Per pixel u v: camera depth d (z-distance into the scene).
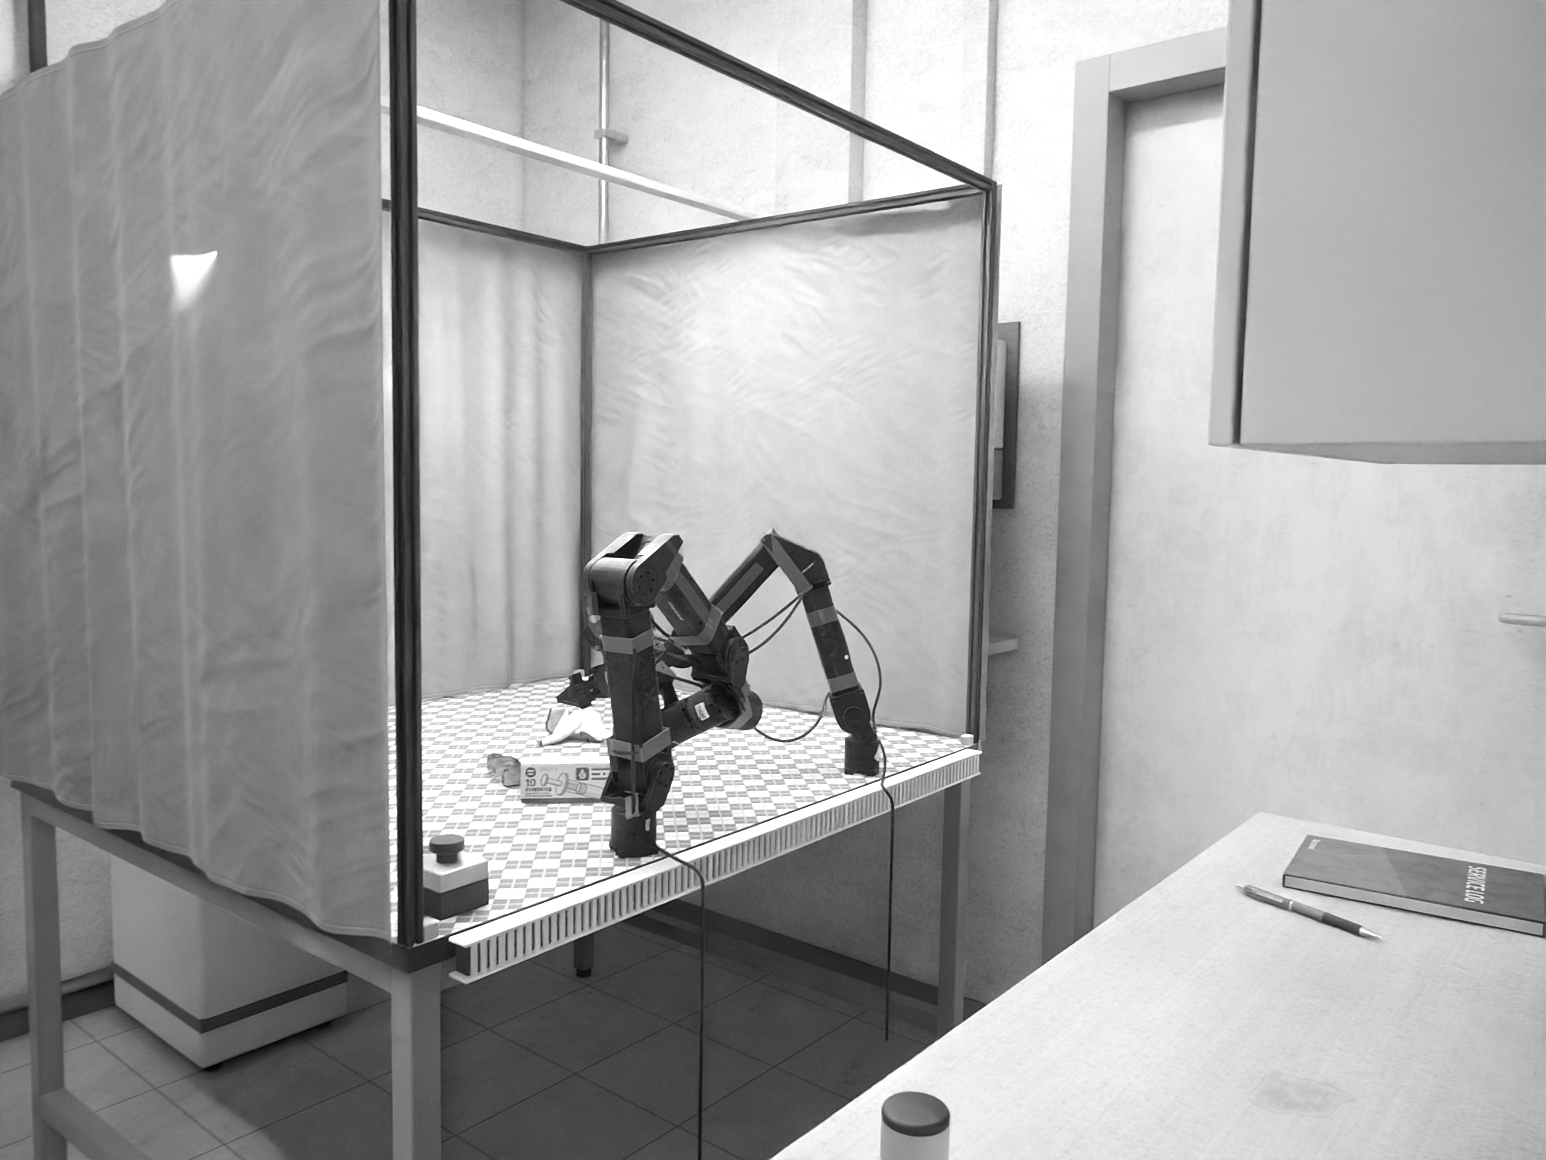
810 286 2.410
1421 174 0.704
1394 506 2.076
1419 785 2.073
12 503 1.770
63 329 1.610
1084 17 2.306
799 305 2.428
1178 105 2.283
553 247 2.682
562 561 2.798
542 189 3.386
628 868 1.450
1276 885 1.095
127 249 1.460
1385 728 2.104
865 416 2.333
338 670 1.207
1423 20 0.699
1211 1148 0.656
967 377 2.184
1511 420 0.681
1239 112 0.770
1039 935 2.477
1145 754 2.396
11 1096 2.283
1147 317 2.345
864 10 2.624
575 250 2.730
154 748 1.491
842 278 2.356
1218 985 0.872
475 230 2.515
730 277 2.541
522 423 2.690
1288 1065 0.752
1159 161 2.313
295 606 1.258
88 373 1.535
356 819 1.216
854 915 2.792
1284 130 0.753
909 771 1.976
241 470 1.303
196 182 1.325
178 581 1.440
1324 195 0.740
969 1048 0.767
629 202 3.157
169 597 1.454
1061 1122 0.680
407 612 1.166
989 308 2.116
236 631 1.323
